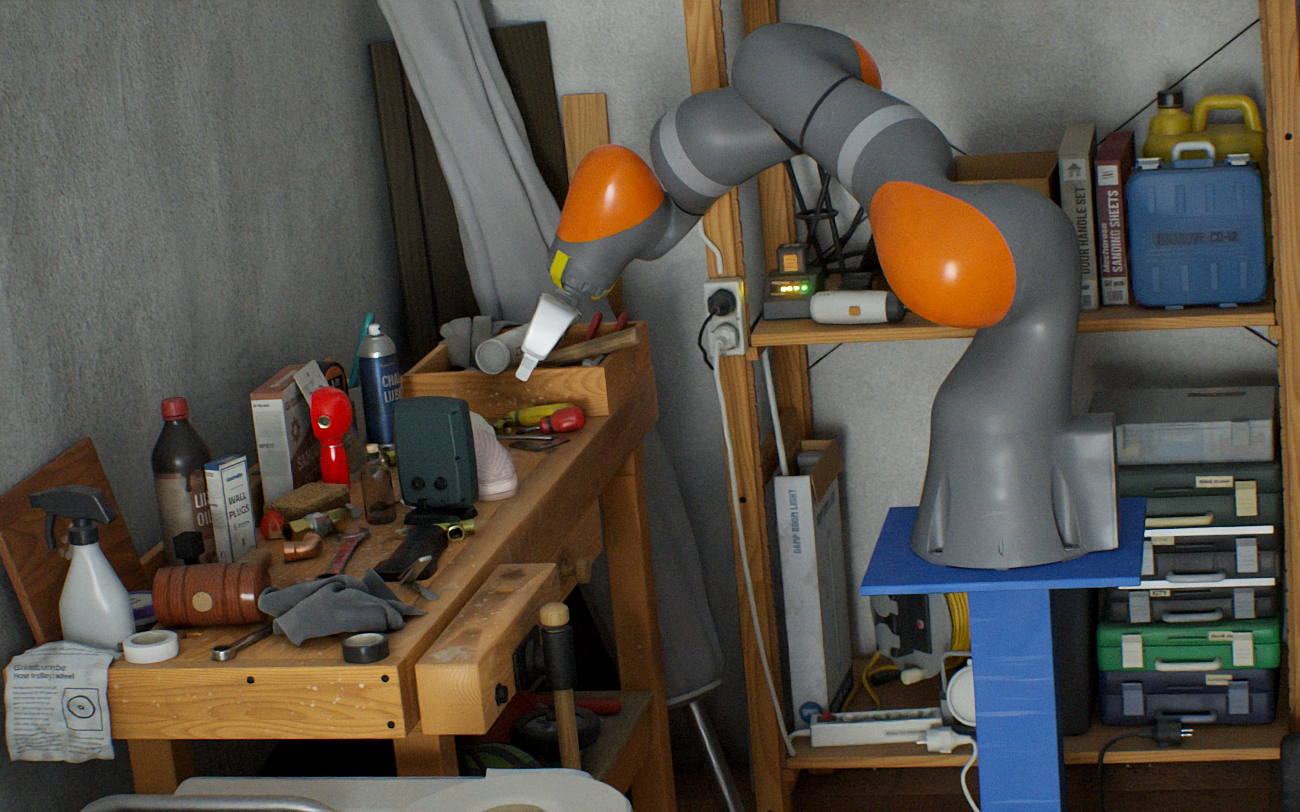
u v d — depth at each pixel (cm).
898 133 350.0
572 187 395.4
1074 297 341.9
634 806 437.5
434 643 316.4
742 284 430.1
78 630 325.2
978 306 335.0
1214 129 442.8
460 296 474.5
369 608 319.6
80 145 354.6
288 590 323.7
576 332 436.3
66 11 351.3
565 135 482.8
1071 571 337.3
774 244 476.3
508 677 319.6
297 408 385.0
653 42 477.3
